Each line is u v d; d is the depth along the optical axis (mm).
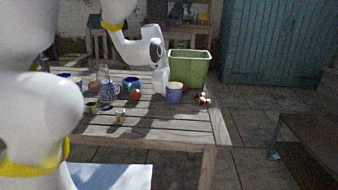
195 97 994
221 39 3391
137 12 3567
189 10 3178
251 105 2521
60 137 298
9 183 324
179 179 1419
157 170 1488
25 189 336
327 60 2888
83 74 1283
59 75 1104
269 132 1988
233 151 1713
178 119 835
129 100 973
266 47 2871
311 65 2937
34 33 294
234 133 1955
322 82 2131
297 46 2827
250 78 3099
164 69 887
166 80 905
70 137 718
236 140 1854
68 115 285
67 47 3937
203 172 808
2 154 338
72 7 3584
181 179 1420
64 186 396
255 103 2577
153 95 1034
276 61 2951
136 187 556
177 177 1435
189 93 1074
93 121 793
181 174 1462
